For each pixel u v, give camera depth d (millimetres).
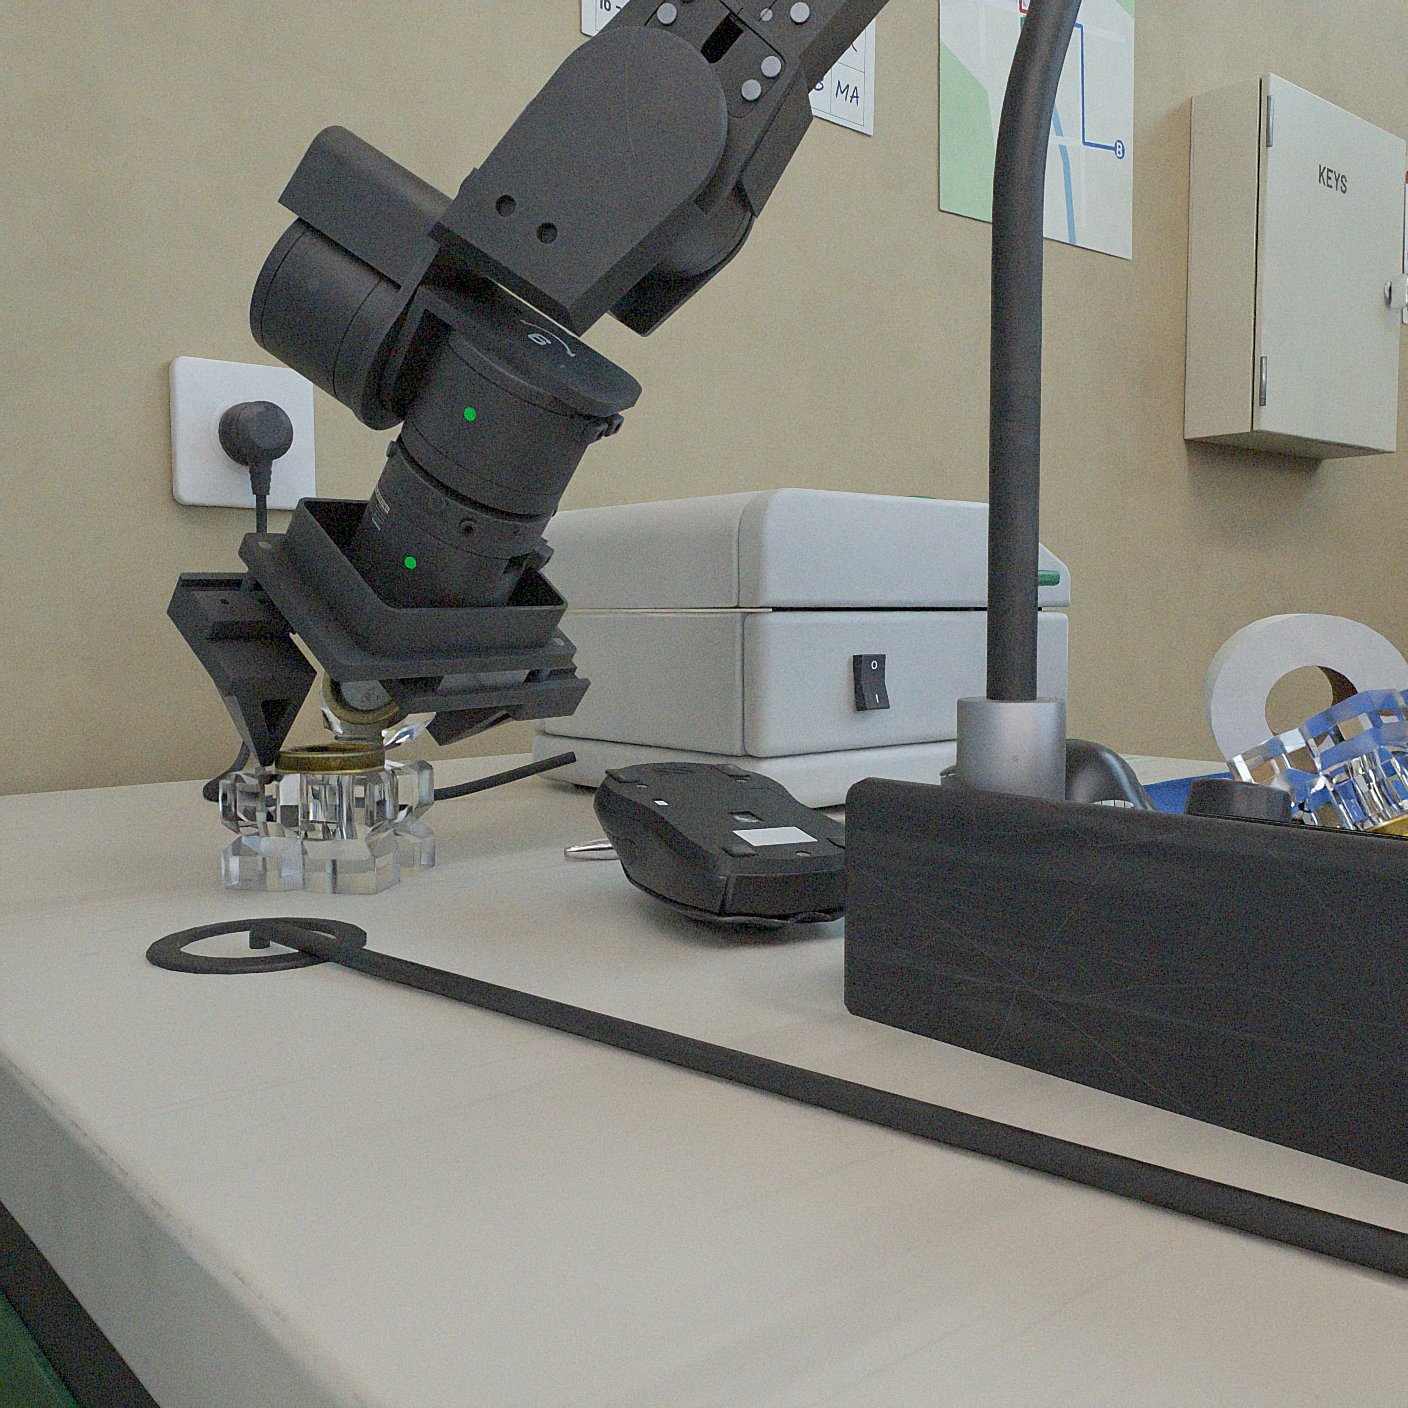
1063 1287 191
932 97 1187
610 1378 169
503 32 911
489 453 425
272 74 812
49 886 476
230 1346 197
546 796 706
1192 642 1507
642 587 659
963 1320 182
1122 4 1357
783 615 605
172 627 791
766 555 595
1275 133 1393
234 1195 222
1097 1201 219
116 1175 237
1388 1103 227
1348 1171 230
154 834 588
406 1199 220
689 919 421
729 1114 257
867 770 643
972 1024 293
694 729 634
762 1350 175
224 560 809
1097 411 1369
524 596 507
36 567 743
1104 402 1376
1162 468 1450
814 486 1120
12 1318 417
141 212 768
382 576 452
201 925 415
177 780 798
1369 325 1549
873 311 1154
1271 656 628
